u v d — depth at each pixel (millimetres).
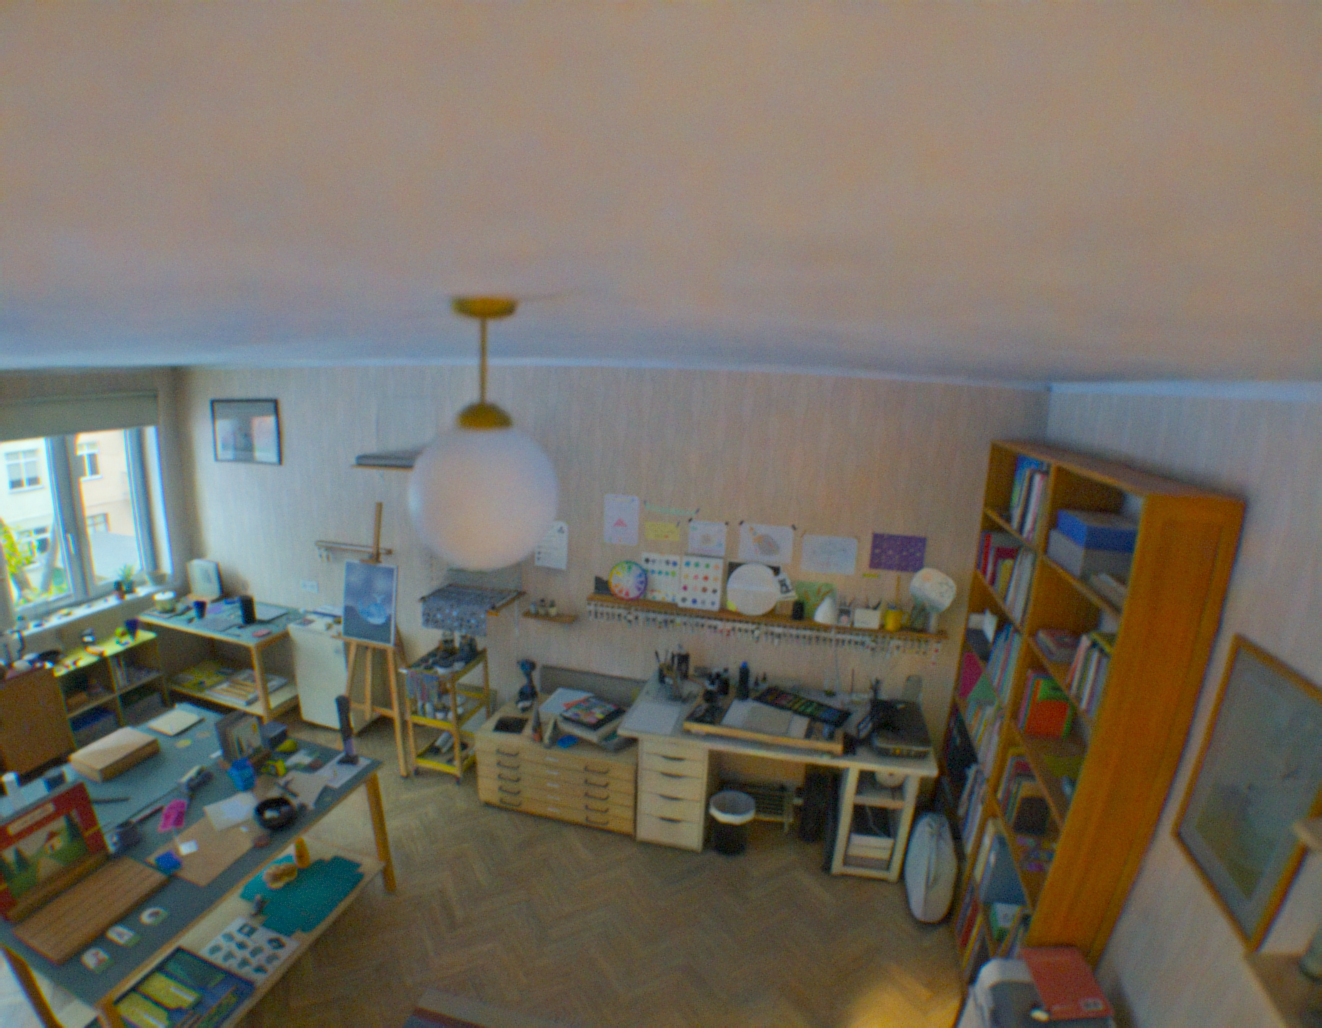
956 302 788
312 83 228
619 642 4011
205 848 2074
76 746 3513
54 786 2143
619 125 289
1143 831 1700
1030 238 436
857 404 3379
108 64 185
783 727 3202
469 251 604
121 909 1695
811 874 3203
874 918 2886
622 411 3685
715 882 3139
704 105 262
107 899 1720
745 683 3583
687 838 3356
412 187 386
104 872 1830
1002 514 3106
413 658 4424
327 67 215
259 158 310
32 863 1686
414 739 3864
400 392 3992
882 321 1080
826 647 3711
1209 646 1550
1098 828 1736
